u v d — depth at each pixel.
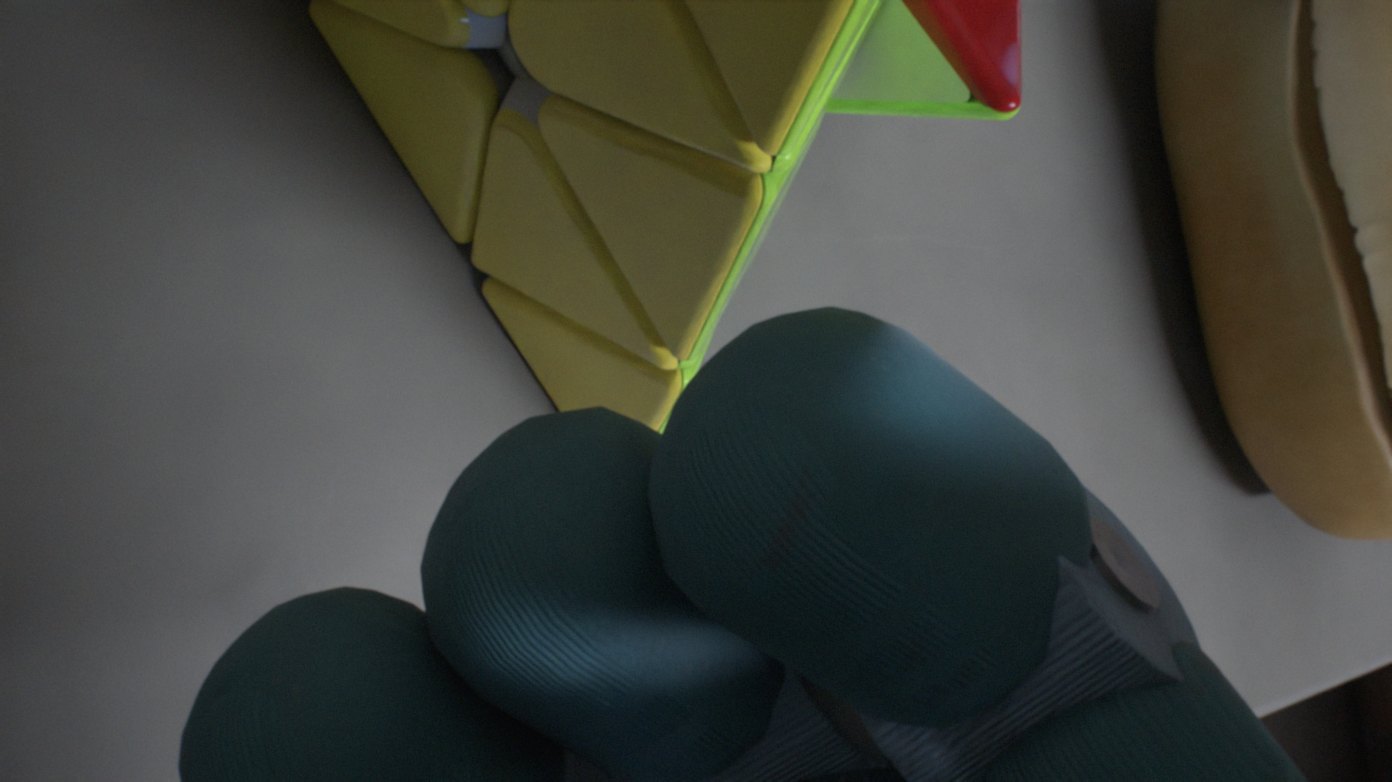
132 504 0.124
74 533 0.121
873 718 0.075
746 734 0.080
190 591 0.127
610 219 0.125
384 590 0.140
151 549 0.125
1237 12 0.238
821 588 0.066
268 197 0.138
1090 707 0.071
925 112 0.129
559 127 0.122
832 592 0.066
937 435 0.067
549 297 0.143
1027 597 0.069
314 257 0.141
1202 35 0.243
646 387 0.140
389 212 0.147
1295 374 0.238
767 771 0.082
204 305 0.132
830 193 0.198
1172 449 0.251
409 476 0.144
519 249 0.141
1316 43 0.230
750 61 0.098
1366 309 0.232
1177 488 0.250
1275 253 0.238
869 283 0.200
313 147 0.142
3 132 0.122
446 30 0.126
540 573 0.073
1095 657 0.070
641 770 0.081
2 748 0.114
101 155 0.128
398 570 0.141
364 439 0.141
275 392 0.135
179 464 0.128
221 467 0.131
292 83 0.142
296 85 0.142
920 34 0.124
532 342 0.151
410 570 0.142
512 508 0.075
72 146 0.126
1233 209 0.243
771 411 0.066
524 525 0.074
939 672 0.069
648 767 0.081
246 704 0.076
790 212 0.191
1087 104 0.250
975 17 0.124
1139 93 0.264
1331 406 0.236
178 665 0.125
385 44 0.136
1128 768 0.069
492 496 0.077
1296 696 0.269
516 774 0.081
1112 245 0.248
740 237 0.112
